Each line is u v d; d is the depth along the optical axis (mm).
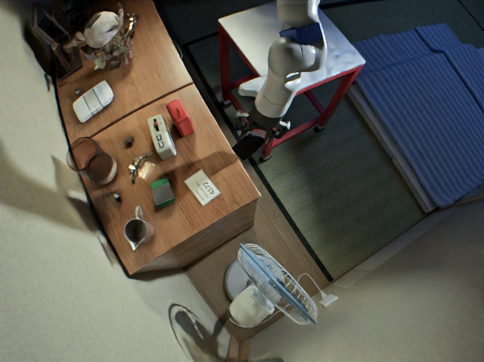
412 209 1846
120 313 497
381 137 1761
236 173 772
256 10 899
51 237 364
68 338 282
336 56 994
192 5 1455
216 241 1169
